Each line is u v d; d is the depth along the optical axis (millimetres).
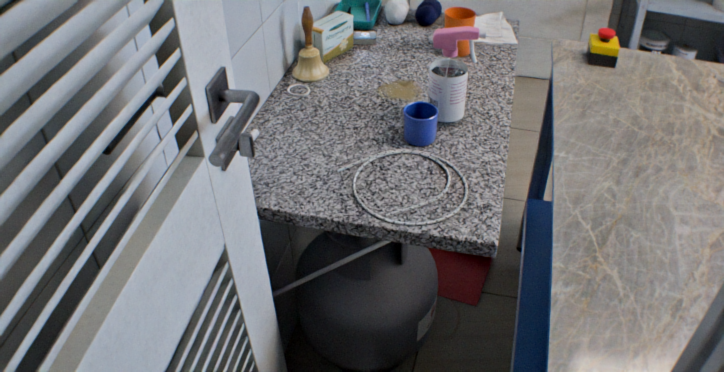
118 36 479
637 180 1050
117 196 773
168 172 602
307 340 1531
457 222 951
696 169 1072
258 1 1121
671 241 929
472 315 1734
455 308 1756
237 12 1041
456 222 951
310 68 1287
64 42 418
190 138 644
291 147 1112
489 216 960
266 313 982
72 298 702
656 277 872
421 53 1386
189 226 658
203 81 648
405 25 1505
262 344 977
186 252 657
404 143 1115
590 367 758
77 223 455
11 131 367
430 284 1432
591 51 1358
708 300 832
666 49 2506
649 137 1153
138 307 560
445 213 968
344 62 1358
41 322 417
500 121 1166
